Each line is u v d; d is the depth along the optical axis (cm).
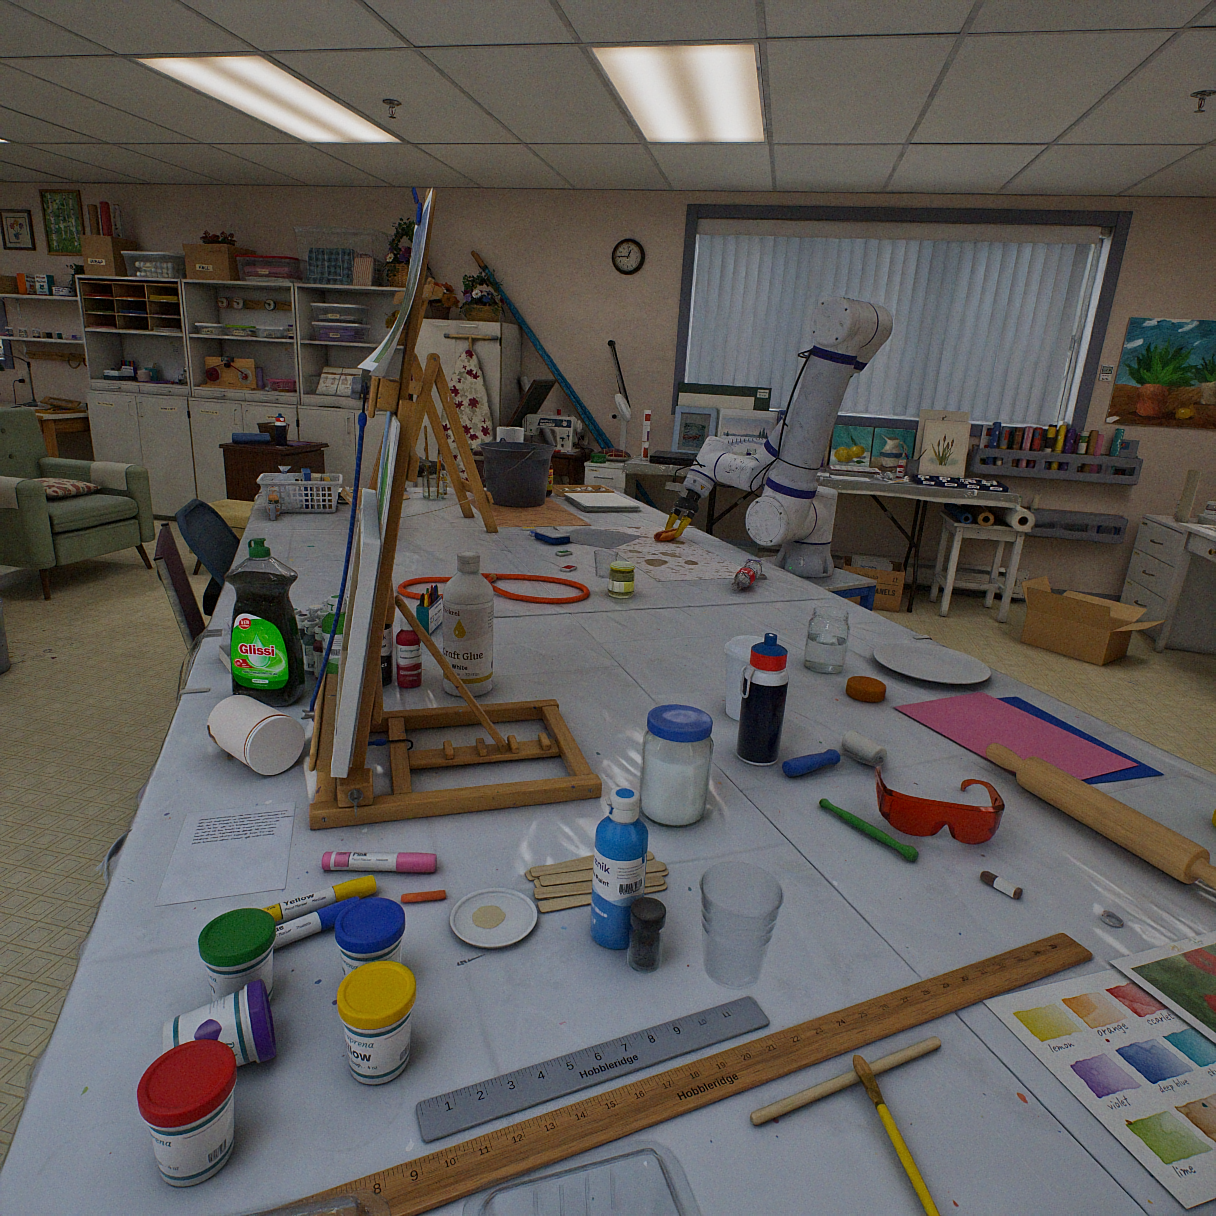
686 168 419.9
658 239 483.6
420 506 300.7
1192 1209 56.7
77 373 600.6
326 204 523.1
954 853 98.0
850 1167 58.3
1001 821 105.8
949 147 356.8
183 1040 60.3
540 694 137.7
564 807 103.2
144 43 286.1
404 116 356.9
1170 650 413.9
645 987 74.1
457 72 297.2
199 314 541.8
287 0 243.2
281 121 376.5
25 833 209.0
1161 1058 69.3
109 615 375.4
